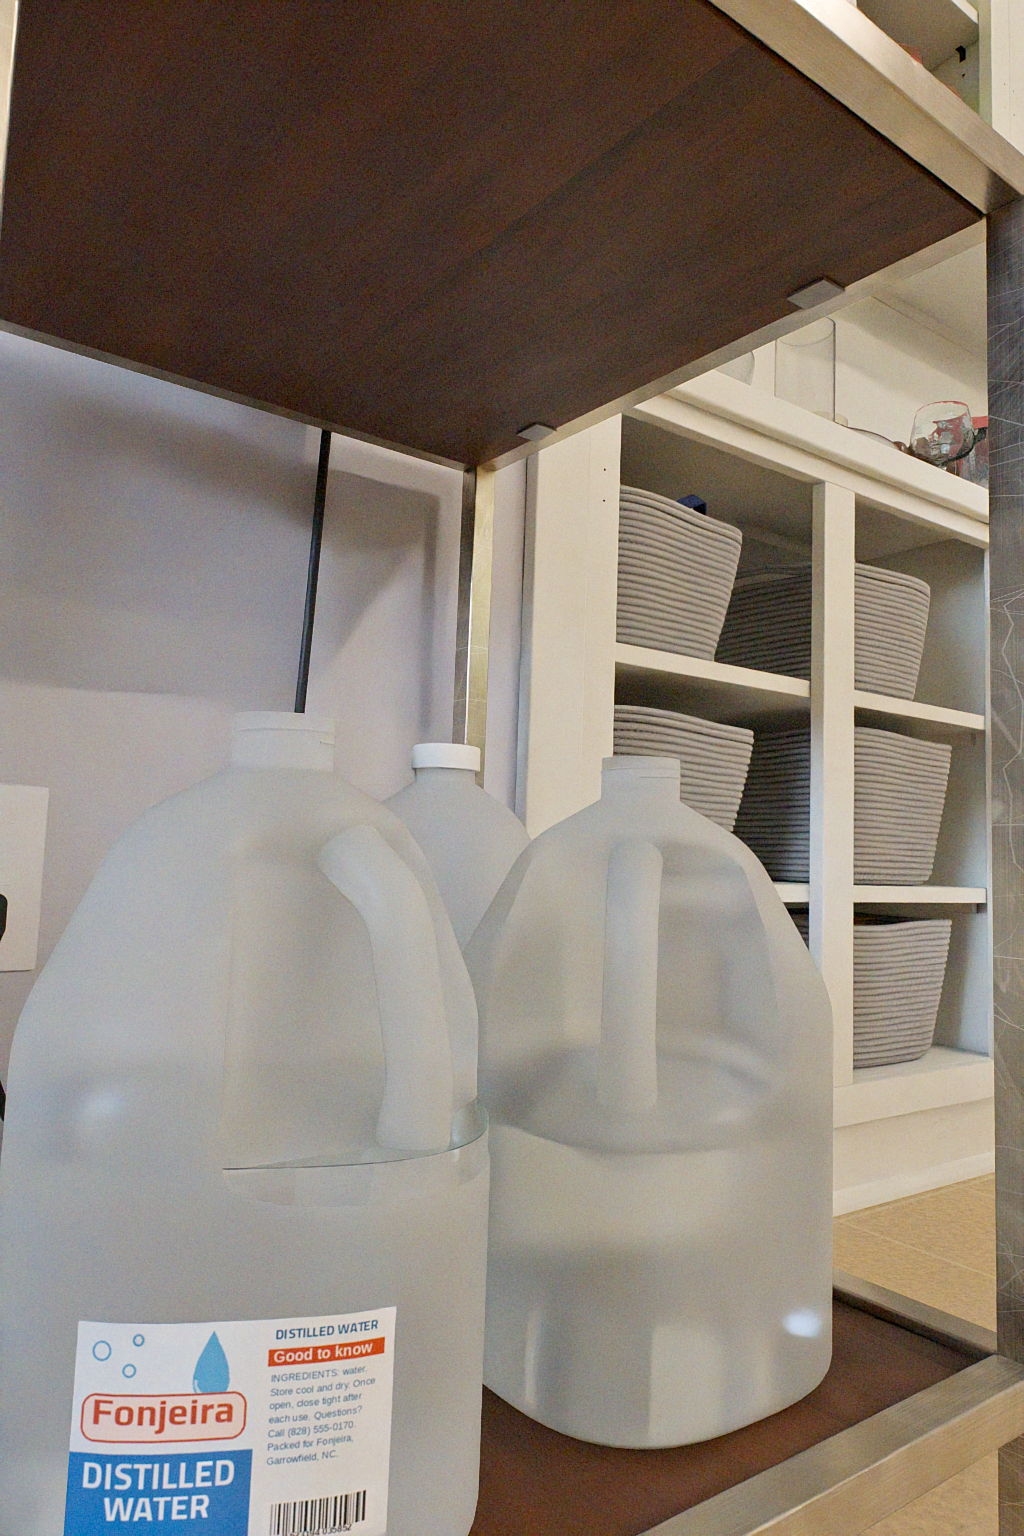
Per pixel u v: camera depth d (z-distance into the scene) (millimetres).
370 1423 276
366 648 807
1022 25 1492
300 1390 270
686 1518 317
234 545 748
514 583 896
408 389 682
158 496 717
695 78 403
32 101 428
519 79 406
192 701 723
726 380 1041
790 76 400
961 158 445
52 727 668
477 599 809
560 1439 368
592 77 404
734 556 1125
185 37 391
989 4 1444
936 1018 1412
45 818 658
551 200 480
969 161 447
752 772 1292
